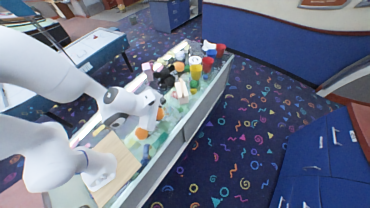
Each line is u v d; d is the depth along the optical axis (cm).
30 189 24.9
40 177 25.2
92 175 48.7
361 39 128.9
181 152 113.7
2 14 425.6
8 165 147.0
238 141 153.9
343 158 64.9
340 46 139.3
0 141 21.2
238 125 166.7
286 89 197.7
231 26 223.2
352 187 57.3
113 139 69.9
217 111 182.0
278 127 159.1
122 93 41.2
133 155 64.2
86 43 187.5
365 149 59.1
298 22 149.3
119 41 183.1
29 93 123.6
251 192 117.8
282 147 142.4
